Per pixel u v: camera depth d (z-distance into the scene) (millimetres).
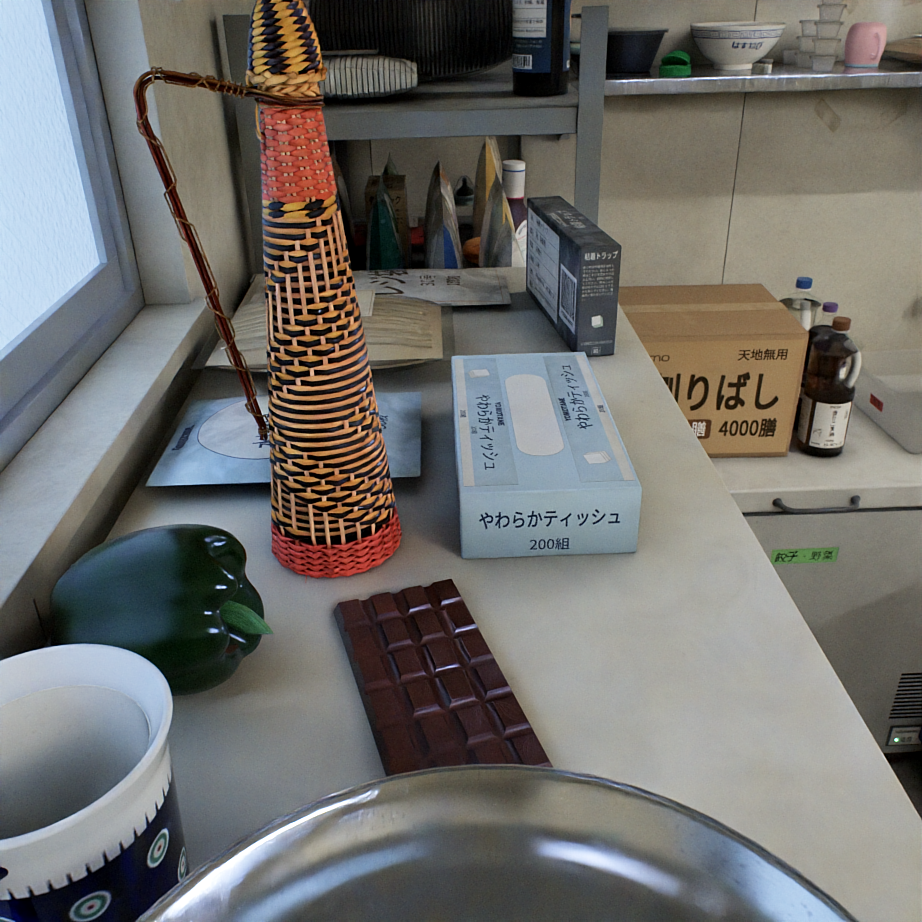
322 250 482
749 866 270
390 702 451
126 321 830
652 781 414
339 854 293
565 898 308
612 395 793
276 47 435
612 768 421
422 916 310
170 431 748
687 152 2187
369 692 462
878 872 370
